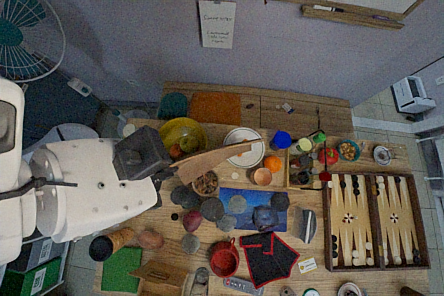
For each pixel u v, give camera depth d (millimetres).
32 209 85
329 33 637
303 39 687
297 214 583
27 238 920
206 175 573
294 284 545
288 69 895
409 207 608
